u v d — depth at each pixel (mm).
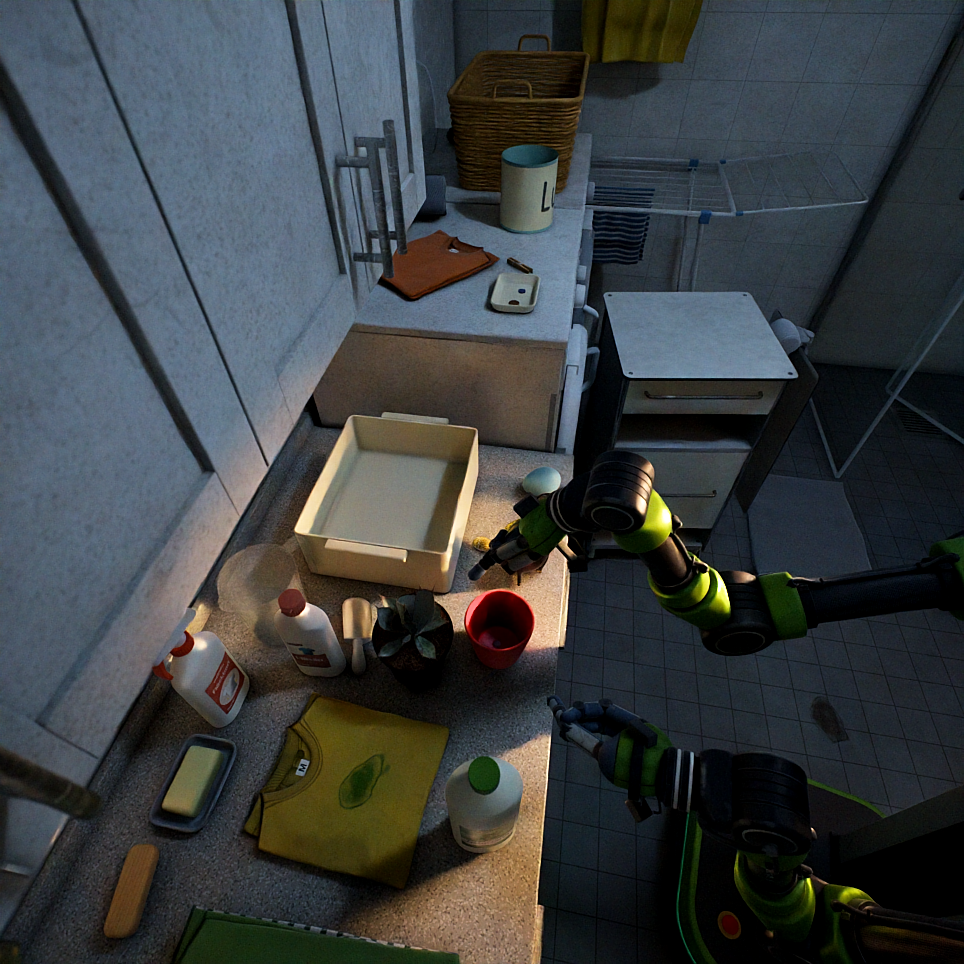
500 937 683
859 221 2394
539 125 1348
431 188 1308
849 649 1869
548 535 703
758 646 811
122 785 804
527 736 837
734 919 1192
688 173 2221
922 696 1761
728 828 553
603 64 2156
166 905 710
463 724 851
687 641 1898
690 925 1199
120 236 298
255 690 892
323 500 1053
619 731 682
